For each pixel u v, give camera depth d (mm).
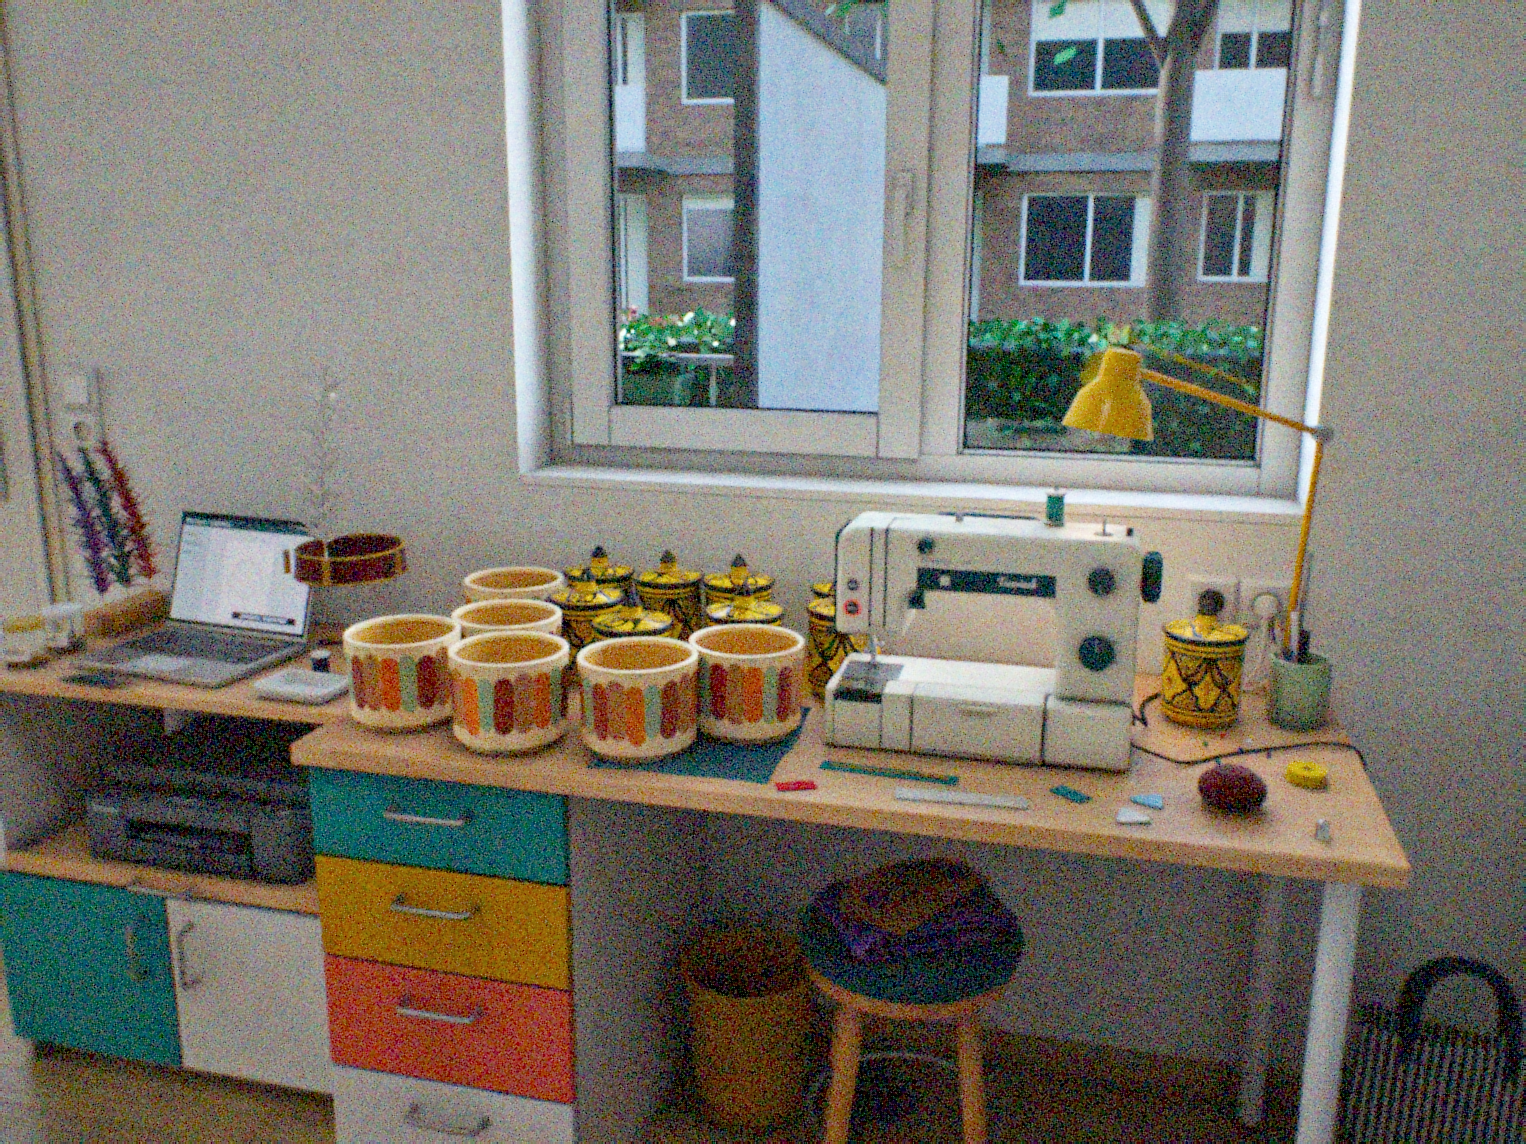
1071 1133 2179
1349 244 1930
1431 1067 1948
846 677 1839
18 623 2210
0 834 2264
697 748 1798
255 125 2324
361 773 1808
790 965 2291
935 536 1738
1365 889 2128
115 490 2443
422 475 2391
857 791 1660
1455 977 2123
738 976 2319
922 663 1894
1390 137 1887
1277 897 2089
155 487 2541
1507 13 1818
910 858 2315
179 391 2481
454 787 1775
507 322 2286
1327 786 1684
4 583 2651
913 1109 2238
